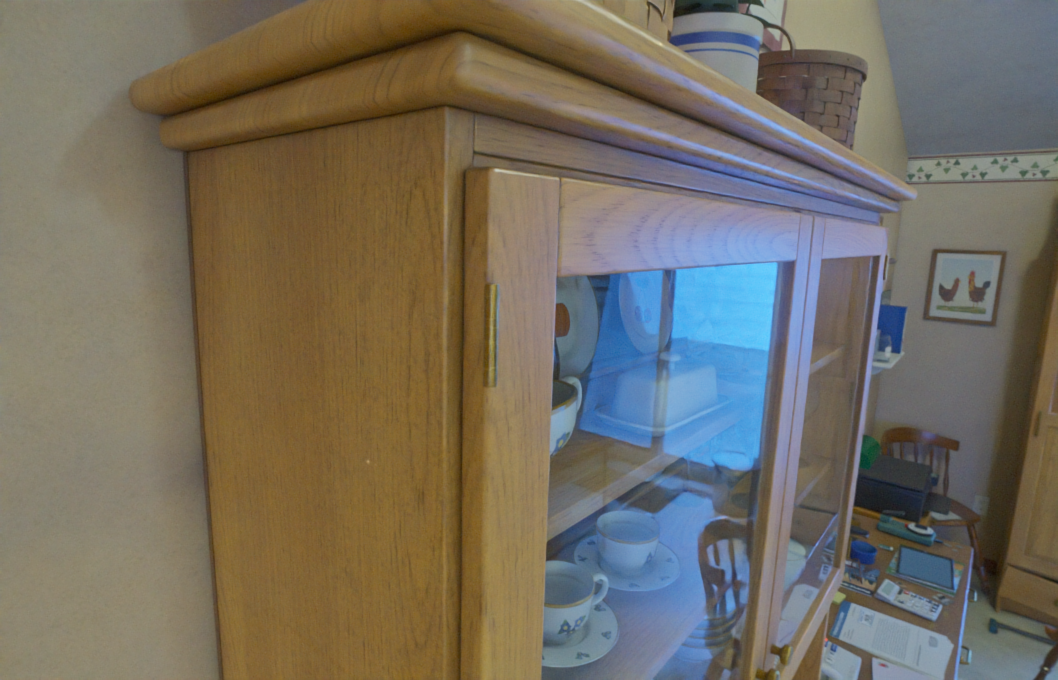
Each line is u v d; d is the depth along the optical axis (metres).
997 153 3.154
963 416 3.378
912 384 3.529
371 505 0.345
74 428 0.446
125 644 0.493
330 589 0.389
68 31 0.413
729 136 0.452
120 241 0.455
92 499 0.461
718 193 0.520
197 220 0.466
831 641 1.671
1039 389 2.787
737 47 0.729
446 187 0.276
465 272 0.286
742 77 0.739
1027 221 3.103
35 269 0.416
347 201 0.328
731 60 0.729
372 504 0.344
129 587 0.490
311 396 0.377
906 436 3.449
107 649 0.482
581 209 0.327
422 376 0.301
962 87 2.714
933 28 2.399
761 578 0.730
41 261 0.418
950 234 3.329
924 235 3.411
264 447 0.430
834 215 0.861
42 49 0.404
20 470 0.424
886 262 1.137
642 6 0.426
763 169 0.520
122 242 0.456
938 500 2.803
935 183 3.349
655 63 0.304
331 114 0.305
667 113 0.371
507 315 0.290
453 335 0.291
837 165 0.646
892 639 1.678
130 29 0.442
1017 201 3.122
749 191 0.577
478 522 0.300
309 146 0.347
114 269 0.454
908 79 2.752
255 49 0.300
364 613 0.364
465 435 0.299
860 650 1.635
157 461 0.495
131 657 0.498
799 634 0.997
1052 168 3.016
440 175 0.276
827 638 1.683
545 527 0.339
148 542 0.497
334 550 0.379
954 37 2.420
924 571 2.011
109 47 0.433
